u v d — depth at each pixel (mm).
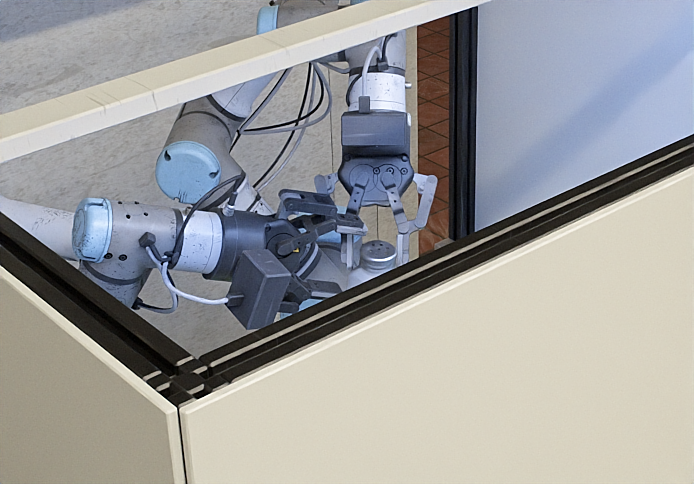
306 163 2442
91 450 732
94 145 2144
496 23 1967
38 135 878
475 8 1980
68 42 2048
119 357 680
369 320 702
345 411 710
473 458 796
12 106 2028
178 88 934
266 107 2337
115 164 2183
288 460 696
